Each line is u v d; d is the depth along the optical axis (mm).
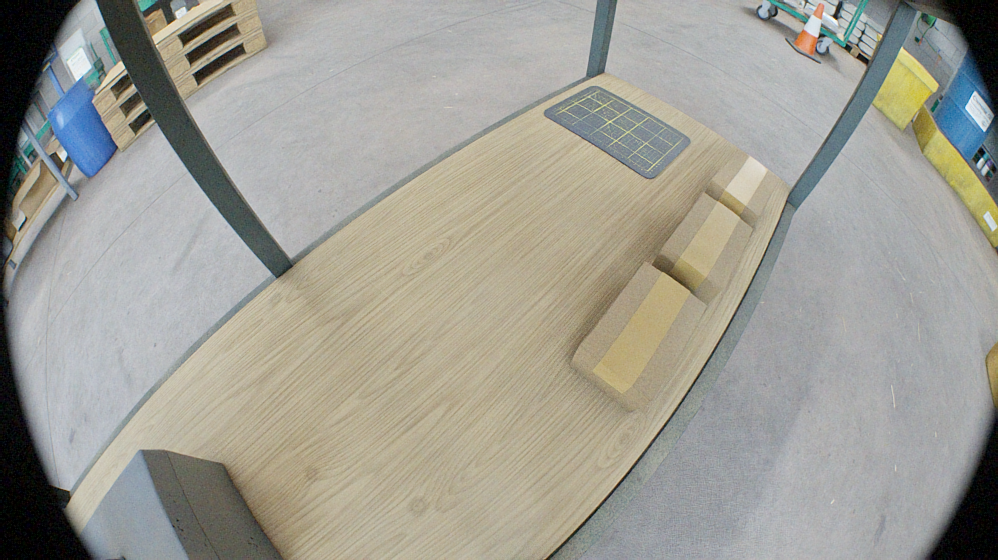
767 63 1634
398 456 408
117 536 149
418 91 1222
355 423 427
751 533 485
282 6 2299
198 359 454
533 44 1455
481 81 1255
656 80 1317
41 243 880
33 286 712
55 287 727
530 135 734
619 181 666
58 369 543
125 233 881
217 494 301
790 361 682
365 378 462
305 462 391
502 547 350
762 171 591
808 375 659
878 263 841
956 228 1009
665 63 1424
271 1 2546
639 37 1584
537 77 1276
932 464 435
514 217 613
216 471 338
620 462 406
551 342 496
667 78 1337
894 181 1132
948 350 629
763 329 730
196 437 384
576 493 386
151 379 613
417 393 454
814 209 957
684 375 466
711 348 487
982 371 533
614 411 443
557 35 1527
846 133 478
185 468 278
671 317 428
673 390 455
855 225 931
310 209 912
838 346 692
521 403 450
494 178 663
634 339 413
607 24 768
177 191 988
